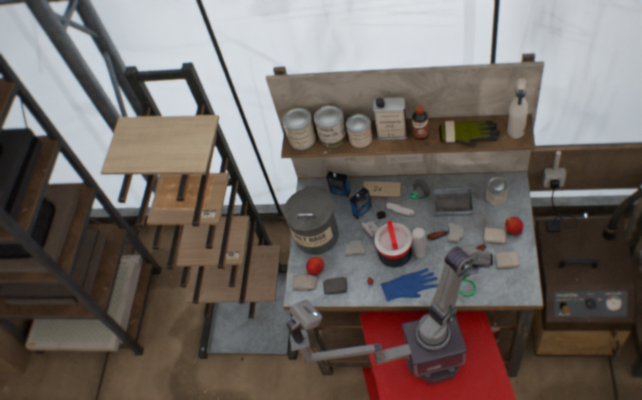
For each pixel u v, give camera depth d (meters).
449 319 2.357
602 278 2.861
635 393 3.156
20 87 2.598
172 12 2.753
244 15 2.746
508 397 2.531
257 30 2.809
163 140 2.483
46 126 2.785
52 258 2.793
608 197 3.641
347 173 2.970
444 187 2.889
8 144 2.718
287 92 2.551
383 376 2.641
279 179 3.717
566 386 3.219
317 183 2.991
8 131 2.758
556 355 3.201
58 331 3.519
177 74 2.472
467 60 2.887
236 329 3.610
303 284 2.698
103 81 3.124
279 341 3.539
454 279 2.192
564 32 2.721
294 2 2.676
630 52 2.787
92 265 3.296
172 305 3.752
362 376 3.384
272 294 3.222
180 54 2.956
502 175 2.883
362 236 2.811
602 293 2.848
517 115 2.412
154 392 3.485
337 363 3.281
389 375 2.640
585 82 2.952
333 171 2.964
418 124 2.494
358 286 2.687
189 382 3.490
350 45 2.858
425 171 2.924
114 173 2.437
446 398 2.561
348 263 2.750
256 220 3.292
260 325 3.604
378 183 2.929
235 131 3.384
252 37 2.845
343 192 2.906
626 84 2.945
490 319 2.915
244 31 2.818
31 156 2.770
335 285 2.679
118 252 3.392
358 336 3.316
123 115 3.032
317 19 2.742
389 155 2.843
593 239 2.967
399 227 2.677
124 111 3.024
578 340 3.030
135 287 3.695
